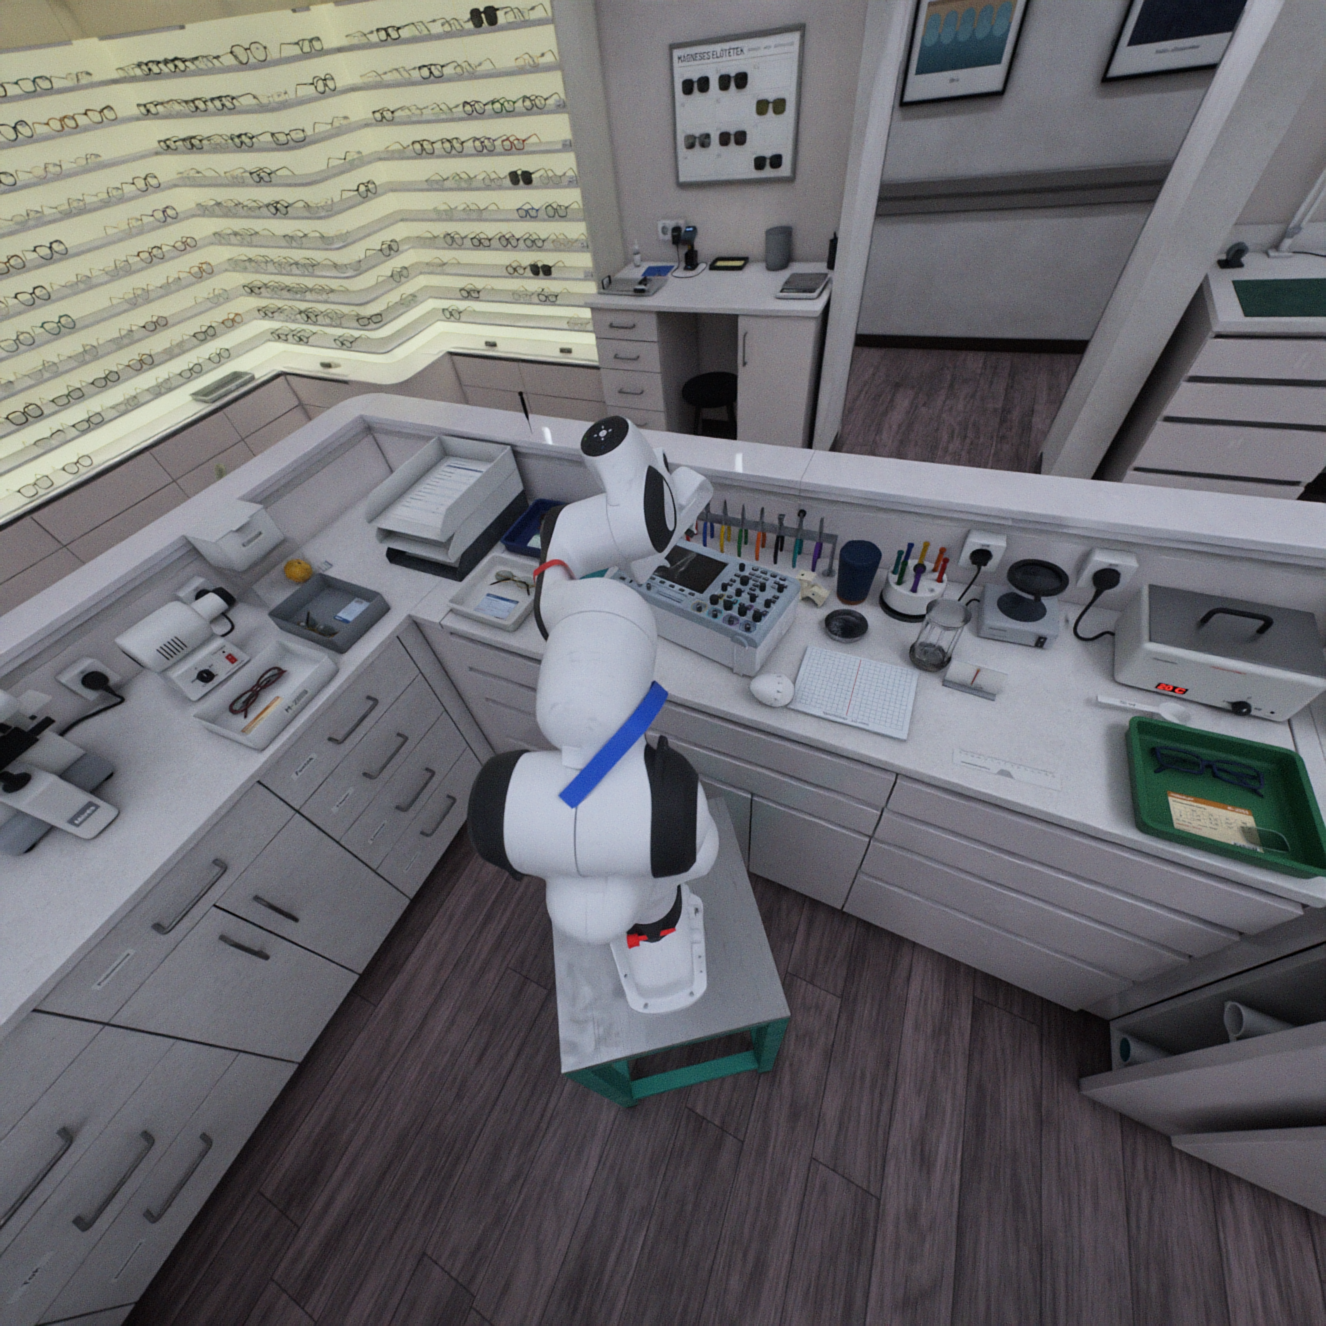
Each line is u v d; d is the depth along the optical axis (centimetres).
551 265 315.1
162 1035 121.4
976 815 104.8
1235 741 95.9
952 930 142.2
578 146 257.9
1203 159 184.6
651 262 305.7
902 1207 132.8
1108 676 110.7
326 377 351.3
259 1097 147.8
